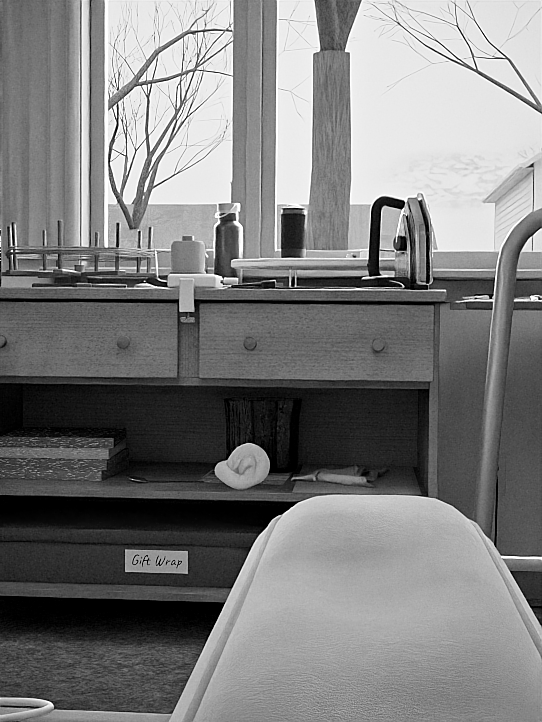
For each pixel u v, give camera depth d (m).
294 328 2.313
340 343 2.307
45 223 2.905
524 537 2.865
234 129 2.975
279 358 2.319
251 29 2.941
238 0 2.960
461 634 0.415
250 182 2.958
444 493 2.877
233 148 2.978
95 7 2.993
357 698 0.350
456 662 0.387
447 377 2.864
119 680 2.191
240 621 0.471
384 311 2.296
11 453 2.522
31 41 2.865
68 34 2.856
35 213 2.892
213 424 2.819
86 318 2.349
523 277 2.750
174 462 2.818
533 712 0.359
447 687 0.367
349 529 0.604
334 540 0.591
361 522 0.613
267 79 2.962
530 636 0.483
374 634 0.422
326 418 2.795
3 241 2.916
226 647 0.447
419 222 2.387
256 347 2.322
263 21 2.957
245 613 0.484
